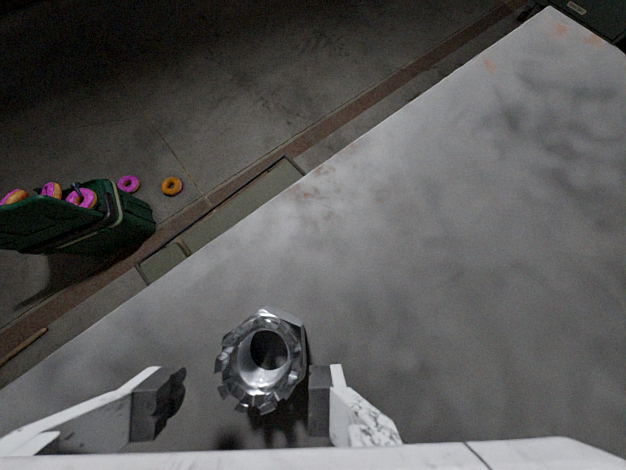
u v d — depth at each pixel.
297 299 0.142
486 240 0.155
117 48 1.334
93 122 1.176
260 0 1.482
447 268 0.149
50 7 1.432
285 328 0.114
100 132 1.158
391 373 0.130
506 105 0.190
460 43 1.395
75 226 0.726
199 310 0.139
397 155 0.174
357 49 1.364
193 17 1.423
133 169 1.099
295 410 0.124
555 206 0.164
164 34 1.375
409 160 0.173
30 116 1.181
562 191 0.167
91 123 1.174
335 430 0.069
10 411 0.122
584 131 0.184
